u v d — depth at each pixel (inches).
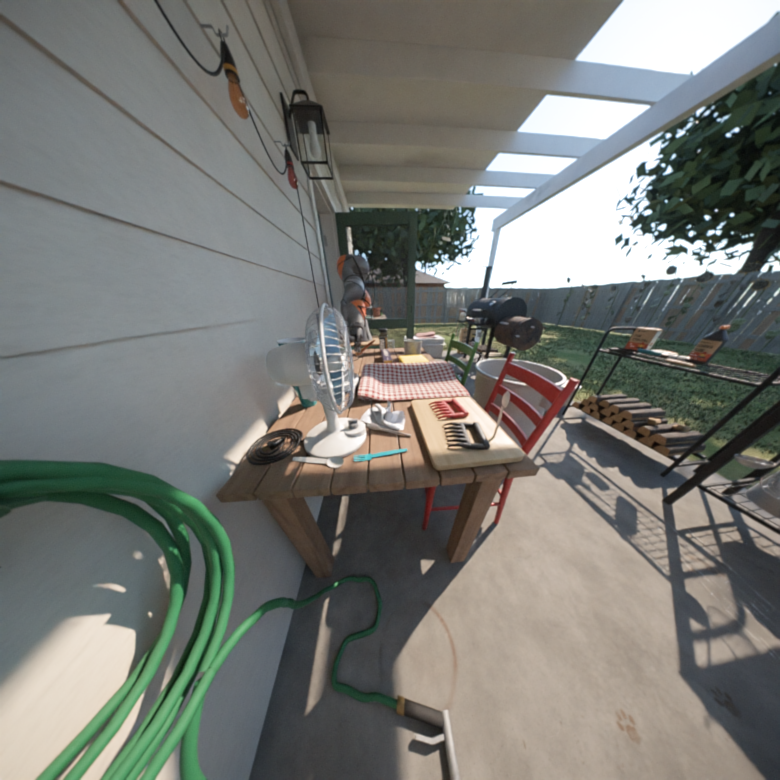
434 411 25.72
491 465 18.03
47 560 8.02
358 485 16.37
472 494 23.54
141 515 9.86
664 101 49.87
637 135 55.76
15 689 6.94
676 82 49.68
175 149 14.38
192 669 9.96
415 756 18.53
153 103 12.90
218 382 17.83
